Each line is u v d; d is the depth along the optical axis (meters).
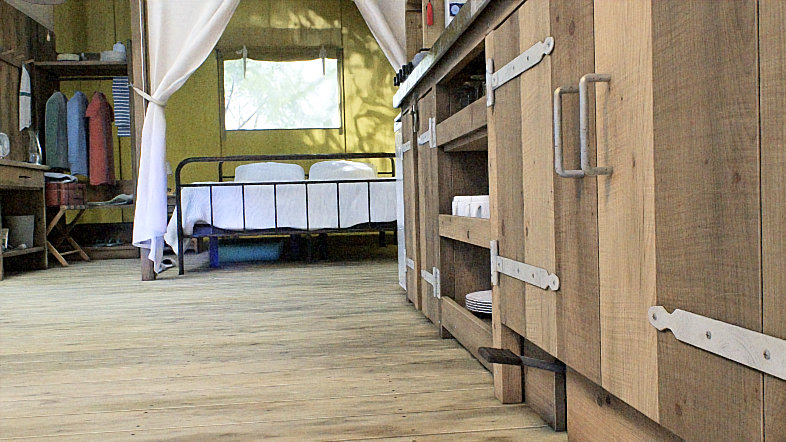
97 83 6.340
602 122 0.907
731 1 0.623
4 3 5.222
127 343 2.218
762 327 0.598
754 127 0.596
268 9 6.505
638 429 0.940
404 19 4.261
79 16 6.308
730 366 0.642
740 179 0.618
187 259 5.560
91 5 6.312
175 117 6.431
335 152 6.609
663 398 0.770
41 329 2.523
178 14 4.087
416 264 2.509
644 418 0.922
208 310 2.858
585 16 0.951
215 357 1.976
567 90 0.969
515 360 1.193
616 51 0.859
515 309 1.332
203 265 4.973
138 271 4.659
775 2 0.564
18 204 4.987
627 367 0.857
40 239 5.010
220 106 6.473
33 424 1.410
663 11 0.742
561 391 1.274
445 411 1.415
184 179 6.454
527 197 1.235
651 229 0.784
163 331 2.409
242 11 6.479
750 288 0.609
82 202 5.549
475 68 2.124
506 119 1.351
